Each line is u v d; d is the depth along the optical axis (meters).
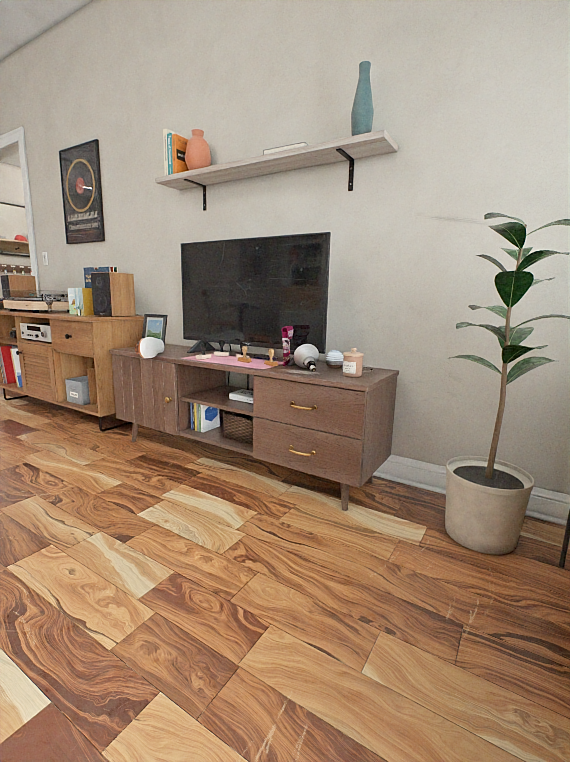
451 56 1.573
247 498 1.770
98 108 2.738
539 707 0.875
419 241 1.753
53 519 1.568
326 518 1.622
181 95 2.331
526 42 1.440
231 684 0.914
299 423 1.675
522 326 1.595
